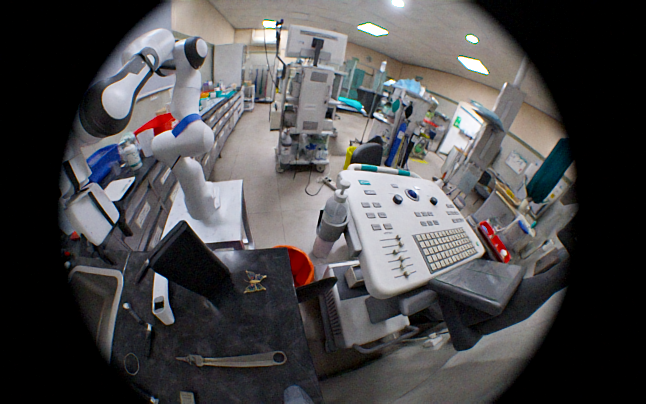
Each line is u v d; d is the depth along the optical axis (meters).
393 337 0.954
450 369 0.269
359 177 0.567
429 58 2.822
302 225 1.590
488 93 2.208
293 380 0.210
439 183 1.329
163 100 1.208
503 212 0.939
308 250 1.414
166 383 0.123
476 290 0.194
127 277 0.234
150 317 0.204
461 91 2.983
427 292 0.350
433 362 0.385
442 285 0.259
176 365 0.160
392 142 2.037
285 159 1.809
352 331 0.666
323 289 0.569
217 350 0.218
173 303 0.251
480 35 0.790
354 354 0.855
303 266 0.975
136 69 0.119
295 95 1.406
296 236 1.492
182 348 0.192
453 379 0.212
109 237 0.300
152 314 0.211
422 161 3.583
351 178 0.552
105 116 0.092
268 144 2.633
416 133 1.955
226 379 0.180
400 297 0.341
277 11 1.953
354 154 1.066
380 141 1.756
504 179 2.377
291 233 1.505
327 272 0.939
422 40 1.953
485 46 0.929
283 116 1.716
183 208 0.636
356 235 0.402
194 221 0.606
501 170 2.467
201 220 0.618
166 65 0.254
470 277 0.250
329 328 0.837
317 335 0.935
